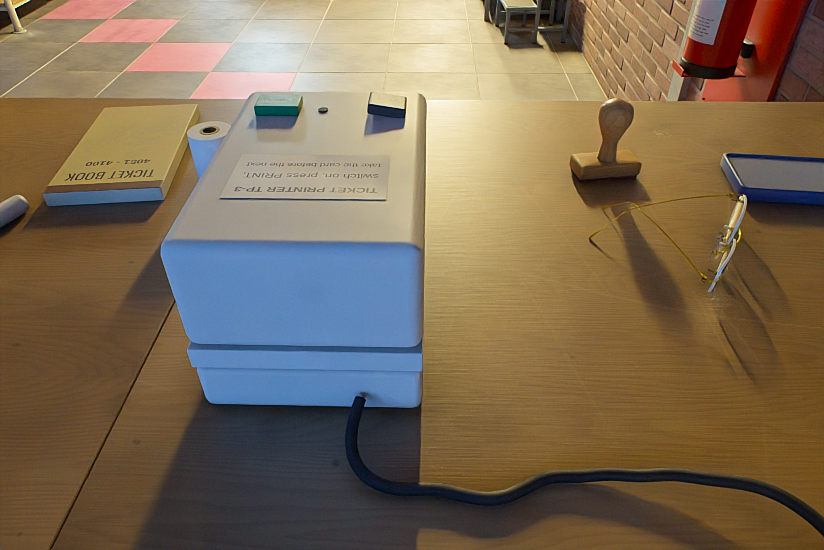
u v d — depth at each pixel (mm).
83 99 749
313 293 309
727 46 1643
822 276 471
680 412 369
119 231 525
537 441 354
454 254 496
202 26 4100
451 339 419
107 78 3370
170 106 697
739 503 322
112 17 4276
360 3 4514
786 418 365
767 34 1614
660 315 437
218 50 3721
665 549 303
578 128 677
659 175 594
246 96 3161
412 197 328
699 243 505
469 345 415
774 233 516
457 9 4376
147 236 519
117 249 504
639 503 323
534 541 307
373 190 333
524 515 318
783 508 320
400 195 329
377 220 311
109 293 460
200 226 307
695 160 618
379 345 332
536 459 344
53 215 545
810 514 298
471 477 335
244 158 363
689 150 635
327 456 347
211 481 334
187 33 3984
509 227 526
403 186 337
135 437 358
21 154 637
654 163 613
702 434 357
